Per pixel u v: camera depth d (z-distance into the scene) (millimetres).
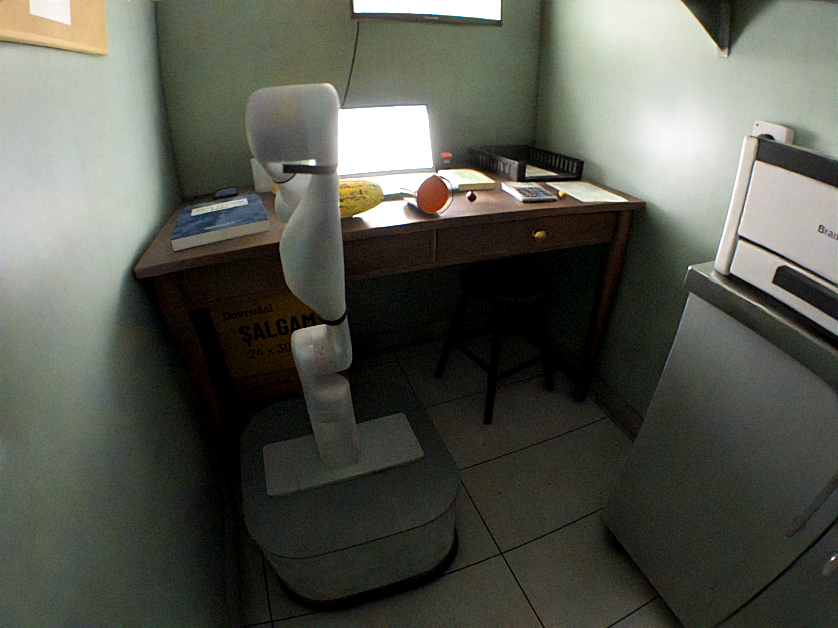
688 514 651
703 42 752
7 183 316
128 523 475
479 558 955
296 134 413
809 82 549
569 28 1168
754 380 505
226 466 1117
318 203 498
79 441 413
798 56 548
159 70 959
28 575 234
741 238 508
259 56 1063
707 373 591
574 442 1290
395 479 839
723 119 780
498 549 976
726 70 725
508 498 1115
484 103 1391
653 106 967
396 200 1003
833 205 353
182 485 744
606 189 1153
